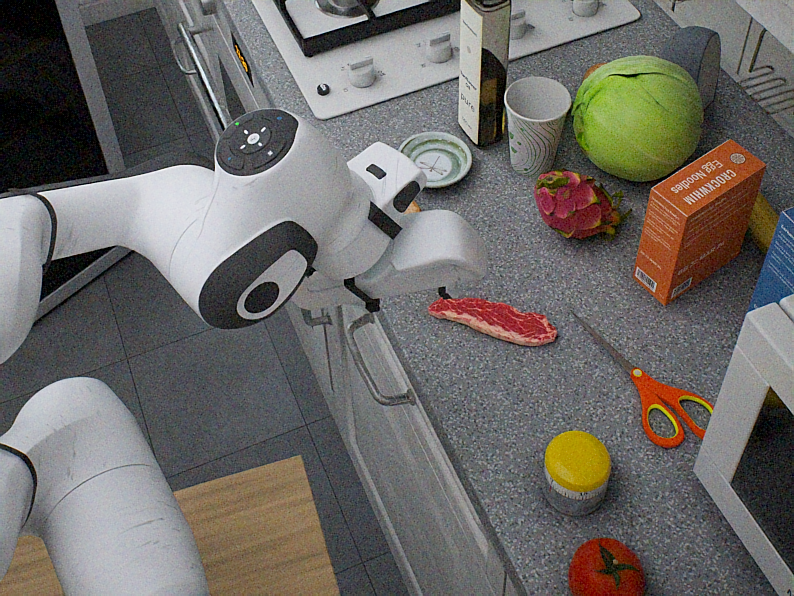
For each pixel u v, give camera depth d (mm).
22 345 2320
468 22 1252
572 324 1169
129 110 2839
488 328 1162
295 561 1190
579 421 1085
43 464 834
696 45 1318
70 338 2324
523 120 1252
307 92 1461
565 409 1096
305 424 2133
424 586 1574
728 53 1432
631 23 1526
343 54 1513
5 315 708
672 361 1127
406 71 1478
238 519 1229
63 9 1987
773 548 918
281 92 1474
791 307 843
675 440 1055
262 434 2124
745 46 1394
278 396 2184
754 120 1371
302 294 1035
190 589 811
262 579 1178
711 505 1013
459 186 1326
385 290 1020
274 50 1540
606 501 1023
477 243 984
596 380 1117
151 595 791
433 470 1263
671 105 1223
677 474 1037
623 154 1237
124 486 849
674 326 1158
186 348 2284
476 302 1186
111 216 884
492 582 1144
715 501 995
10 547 780
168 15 2627
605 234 1255
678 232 1095
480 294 1207
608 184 1311
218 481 1265
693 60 1326
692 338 1145
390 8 1581
